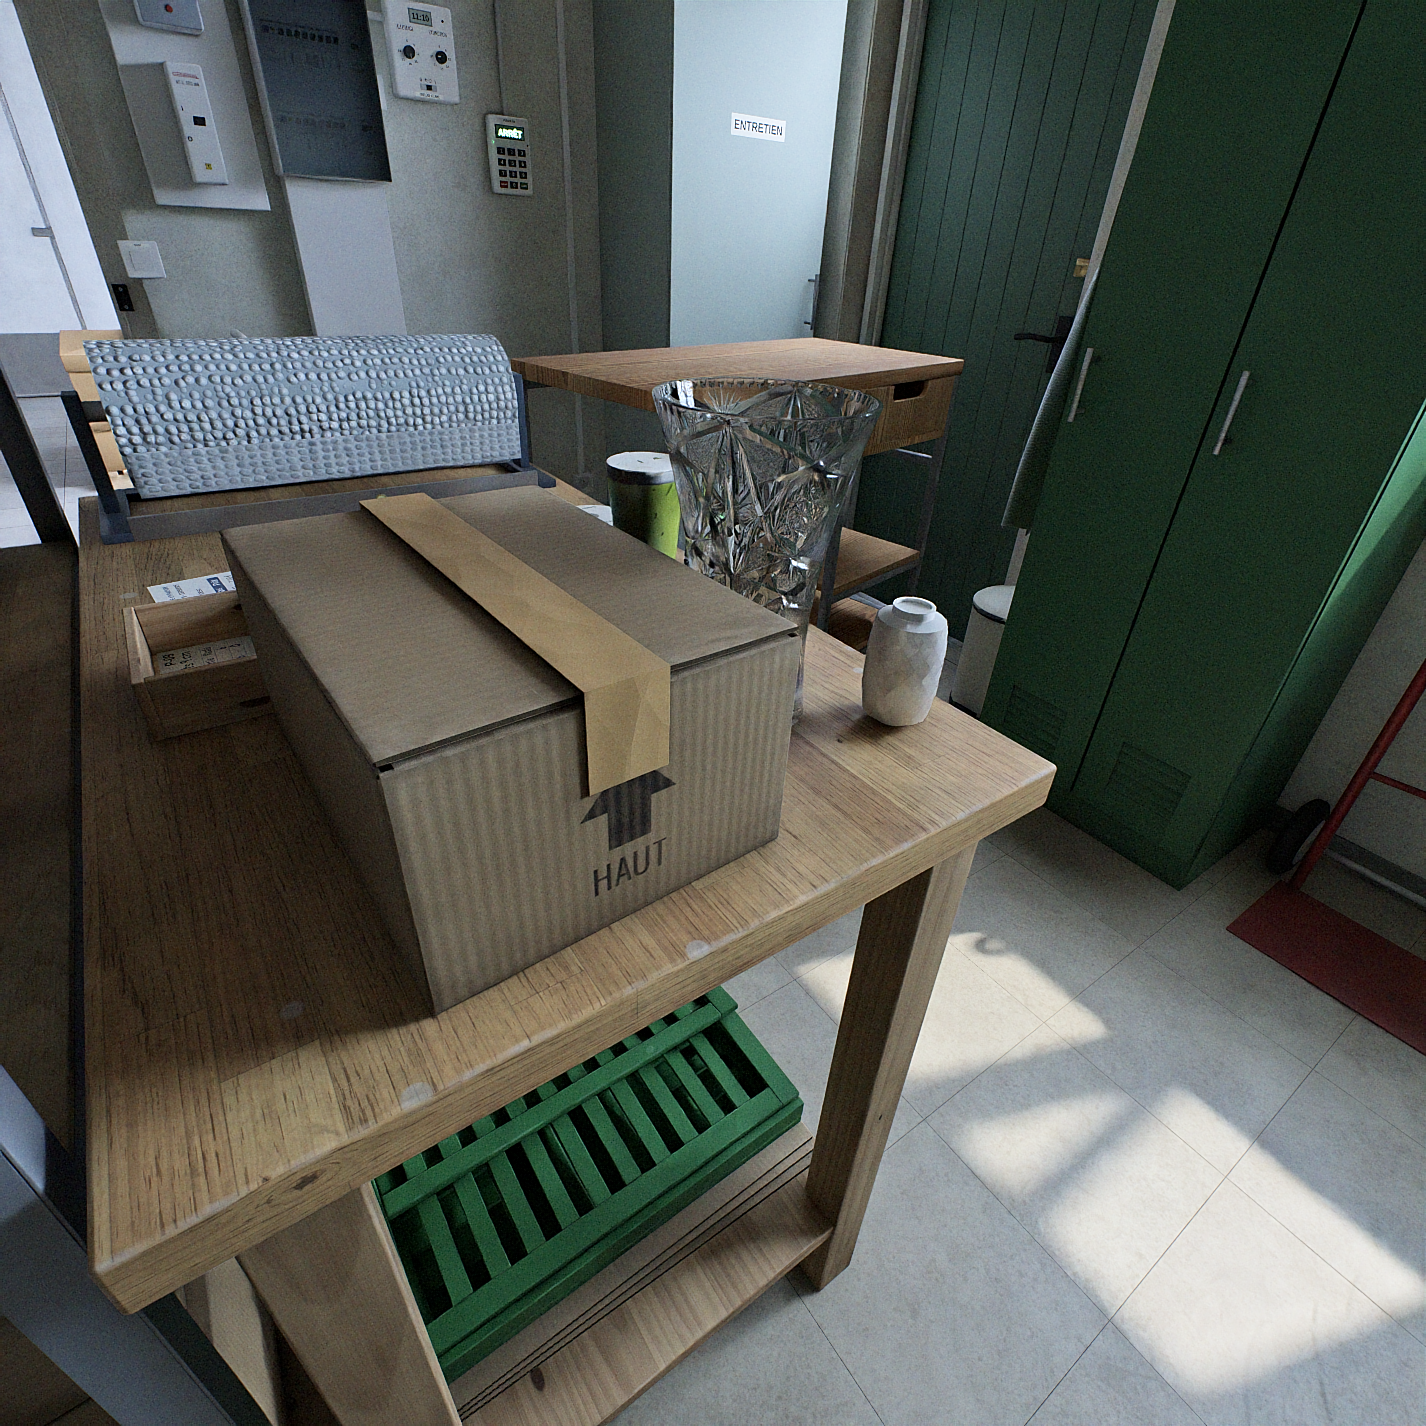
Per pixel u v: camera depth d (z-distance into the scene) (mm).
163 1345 392
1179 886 1738
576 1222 864
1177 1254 1103
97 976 392
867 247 2580
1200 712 1575
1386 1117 1300
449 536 508
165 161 1840
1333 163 1183
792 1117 1009
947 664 2643
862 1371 970
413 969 383
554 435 2762
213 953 408
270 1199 319
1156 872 1775
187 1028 370
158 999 383
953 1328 1014
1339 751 1780
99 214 1843
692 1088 1003
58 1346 352
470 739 325
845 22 2316
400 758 308
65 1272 336
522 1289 808
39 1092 380
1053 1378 974
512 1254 872
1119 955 1573
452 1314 785
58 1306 342
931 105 2313
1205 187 1324
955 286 2412
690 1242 915
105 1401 386
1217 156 1299
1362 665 1698
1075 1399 957
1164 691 1624
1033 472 1763
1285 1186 1193
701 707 402
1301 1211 1163
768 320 2544
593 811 386
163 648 665
